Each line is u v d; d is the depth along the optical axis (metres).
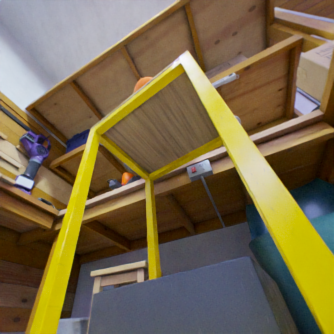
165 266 1.456
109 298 0.348
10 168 1.550
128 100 0.665
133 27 2.168
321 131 0.782
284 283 0.554
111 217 1.351
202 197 1.227
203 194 1.201
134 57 1.666
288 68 1.394
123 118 0.723
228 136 0.284
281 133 0.856
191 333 0.241
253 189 0.217
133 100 0.639
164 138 0.811
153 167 0.948
